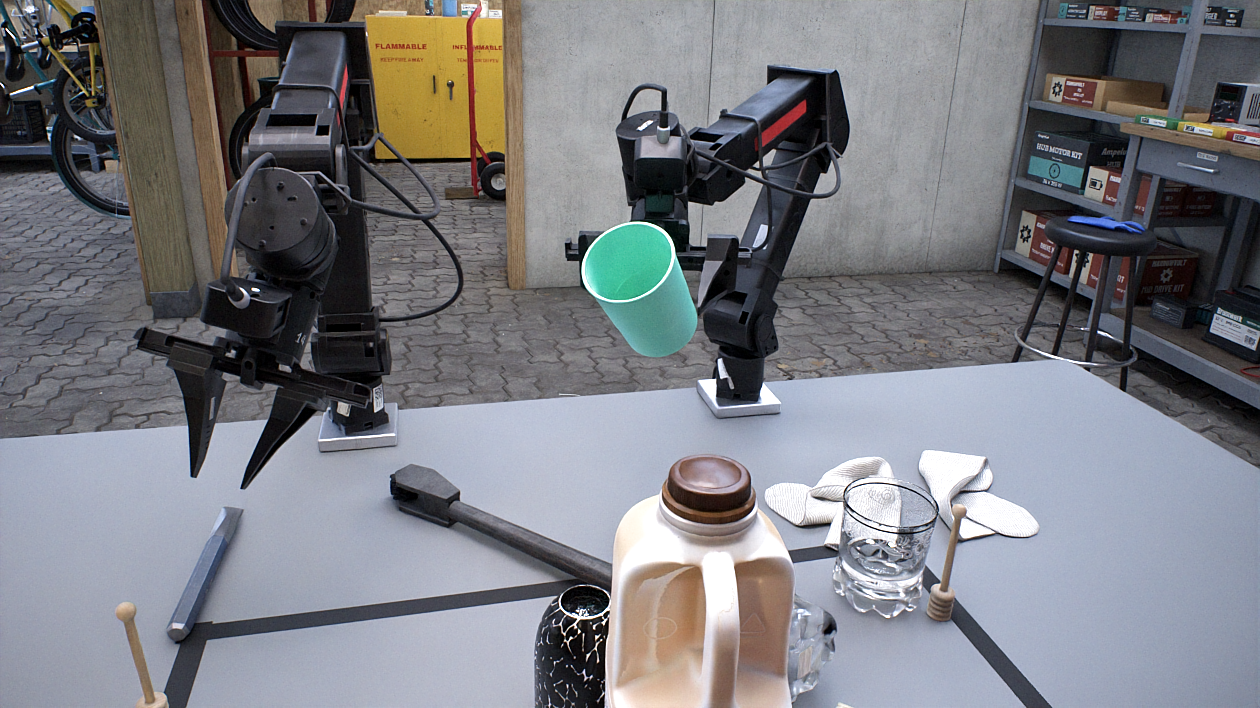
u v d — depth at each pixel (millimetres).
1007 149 4186
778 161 1065
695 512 404
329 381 639
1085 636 704
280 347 615
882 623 715
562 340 3309
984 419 1086
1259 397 2664
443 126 6724
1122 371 2875
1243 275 3460
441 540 807
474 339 3290
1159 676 661
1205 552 821
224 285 498
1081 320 3742
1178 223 3424
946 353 3303
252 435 986
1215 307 3008
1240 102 3044
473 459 952
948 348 3352
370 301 931
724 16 3639
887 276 4256
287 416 611
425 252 4400
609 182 3794
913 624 714
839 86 1025
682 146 745
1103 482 944
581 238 761
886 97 3942
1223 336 2984
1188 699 638
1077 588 765
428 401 2770
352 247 898
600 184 3788
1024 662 674
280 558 771
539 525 836
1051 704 632
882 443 1017
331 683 631
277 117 671
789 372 3086
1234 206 3454
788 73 1031
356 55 841
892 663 670
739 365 1061
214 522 820
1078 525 862
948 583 712
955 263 4360
